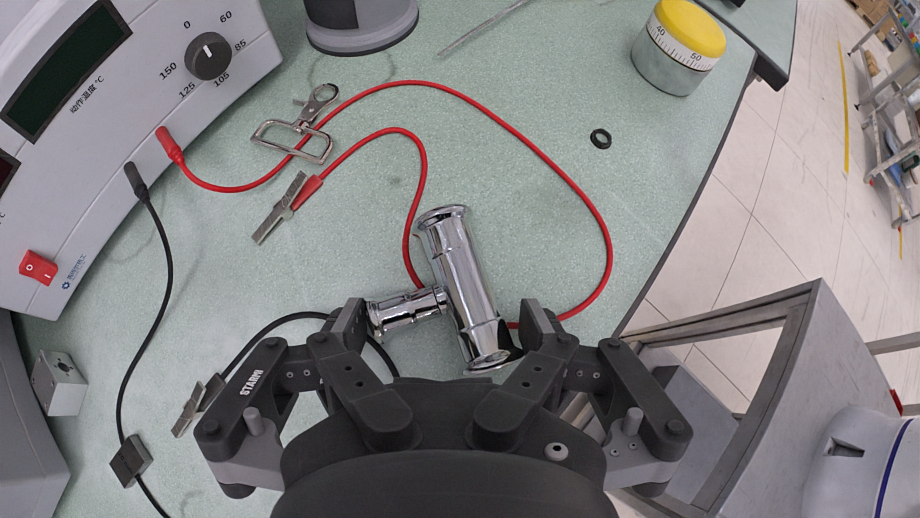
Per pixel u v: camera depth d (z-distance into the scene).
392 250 0.196
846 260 1.101
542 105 0.230
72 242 0.146
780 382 0.307
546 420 0.093
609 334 0.189
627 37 0.260
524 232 0.203
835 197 1.199
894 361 0.962
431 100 0.226
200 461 0.155
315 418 0.169
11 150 0.081
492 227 0.203
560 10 0.264
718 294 1.019
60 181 0.120
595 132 0.221
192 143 0.211
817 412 0.282
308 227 0.198
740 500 0.255
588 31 0.258
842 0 2.435
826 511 0.208
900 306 1.057
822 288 0.329
